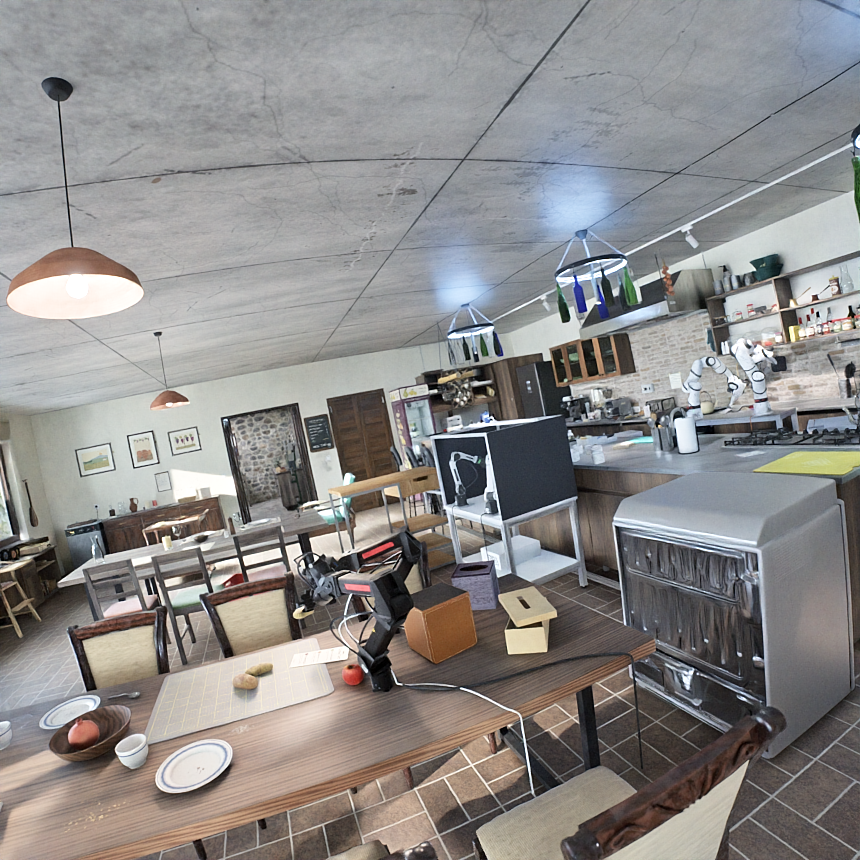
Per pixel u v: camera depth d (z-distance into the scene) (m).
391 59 1.425
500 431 3.117
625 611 2.090
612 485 3.198
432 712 1.155
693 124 2.111
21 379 4.468
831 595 1.506
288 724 1.201
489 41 1.405
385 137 1.908
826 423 3.081
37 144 1.394
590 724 1.258
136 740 1.124
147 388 6.982
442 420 8.775
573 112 1.909
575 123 2.005
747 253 4.477
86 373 4.980
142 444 7.346
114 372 5.304
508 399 8.543
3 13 0.921
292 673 1.493
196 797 0.942
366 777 0.981
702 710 1.688
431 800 1.650
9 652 3.912
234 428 12.365
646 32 1.429
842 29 1.463
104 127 1.417
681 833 0.642
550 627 1.480
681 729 1.702
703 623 1.642
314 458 8.224
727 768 0.622
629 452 3.526
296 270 3.422
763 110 2.023
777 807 1.239
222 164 1.840
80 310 1.356
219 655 3.355
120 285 1.343
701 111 1.992
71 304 1.333
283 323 4.982
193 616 4.321
